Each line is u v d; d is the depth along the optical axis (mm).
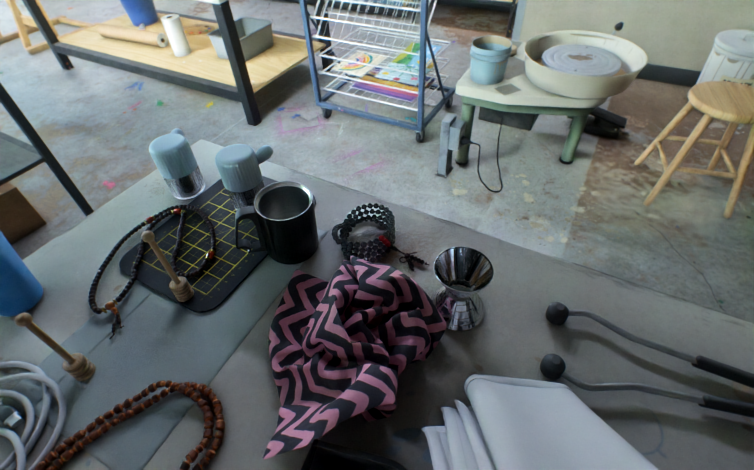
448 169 2031
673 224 1719
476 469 256
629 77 1581
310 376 389
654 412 384
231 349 450
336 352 388
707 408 385
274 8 3984
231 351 449
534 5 2666
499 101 1729
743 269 1540
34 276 510
